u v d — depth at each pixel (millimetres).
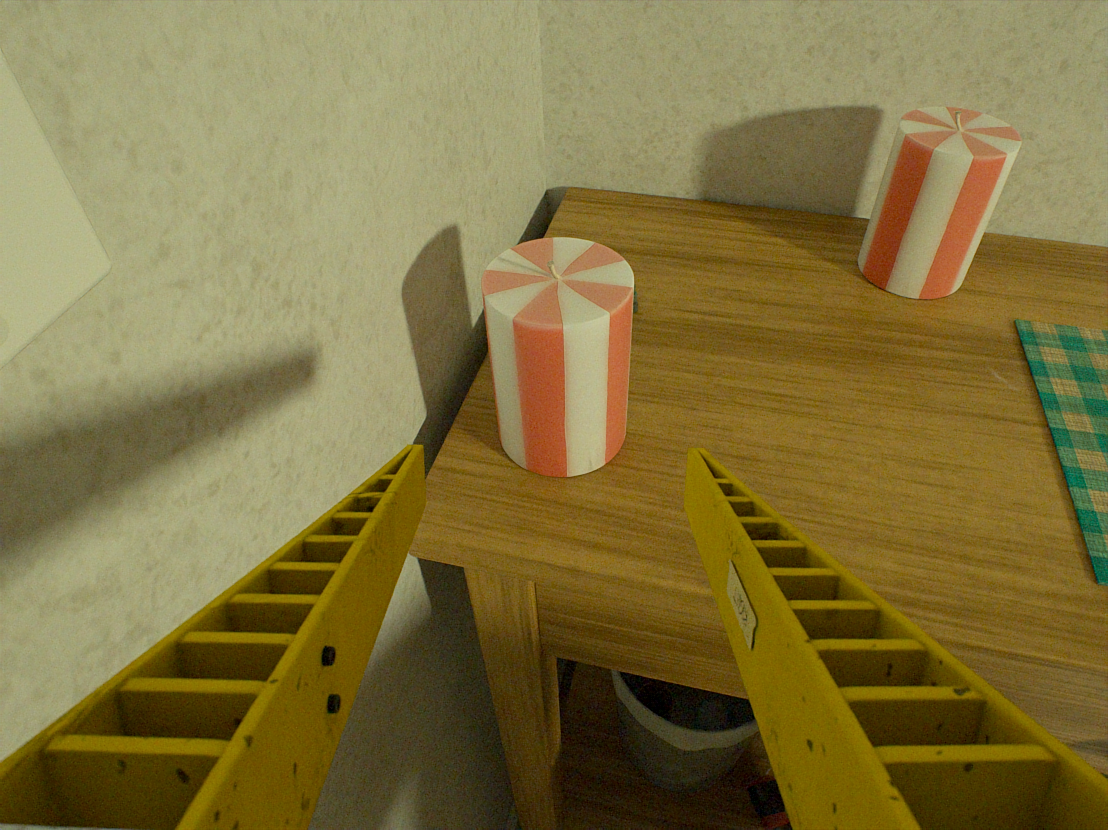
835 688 89
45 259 161
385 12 305
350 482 345
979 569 337
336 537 130
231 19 217
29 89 158
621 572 341
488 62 432
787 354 445
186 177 210
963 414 406
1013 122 485
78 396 185
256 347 257
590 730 874
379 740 435
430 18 347
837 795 83
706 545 160
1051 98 468
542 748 577
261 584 117
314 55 261
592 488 376
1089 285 488
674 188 581
